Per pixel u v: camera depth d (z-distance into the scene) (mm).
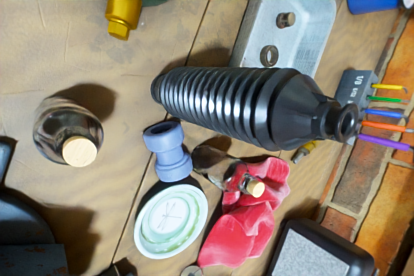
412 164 451
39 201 204
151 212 267
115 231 256
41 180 201
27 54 173
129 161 244
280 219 468
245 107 121
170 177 239
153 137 219
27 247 181
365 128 526
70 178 214
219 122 145
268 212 314
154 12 218
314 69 326
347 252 371
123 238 265
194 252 343
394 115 397
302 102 108
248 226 303
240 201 324
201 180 311
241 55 259
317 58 324
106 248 256
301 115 107
